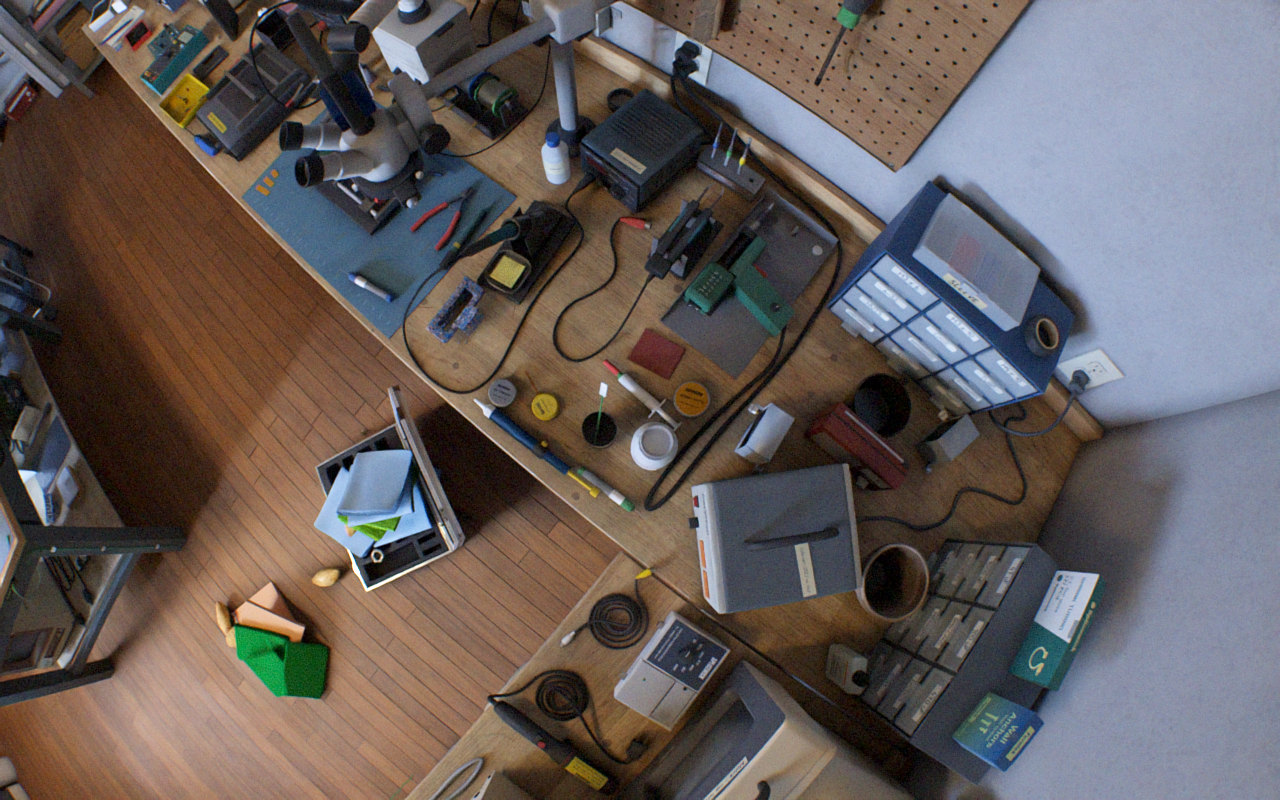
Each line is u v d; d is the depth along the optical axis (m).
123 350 1.672
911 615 0.776
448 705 1.487
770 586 0.697
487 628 1.537
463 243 0.915
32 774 1.272
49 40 1.681
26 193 1.827
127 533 1.274
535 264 0.904
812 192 0.929
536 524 1.598
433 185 0.943
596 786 0.731
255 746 1.422
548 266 0.918
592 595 0.822
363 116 0.508
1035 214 0.633
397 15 0.844
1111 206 0.521
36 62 1.688
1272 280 0.373
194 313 1.703
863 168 0.821
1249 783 0.222
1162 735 0.364
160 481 1.585
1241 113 0.294
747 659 0.805
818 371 0.892
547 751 0.745
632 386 0.866
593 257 0.922
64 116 1.920
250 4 1.059
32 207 1.808
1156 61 0.341
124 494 1.569
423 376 0.880
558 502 1.611
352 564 1.560
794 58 0.690
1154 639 0.466
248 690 1.462
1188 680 0.378
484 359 0.887
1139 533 0.604
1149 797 0.324
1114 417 0.785
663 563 0.833
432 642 1.523
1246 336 0.451
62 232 1.775
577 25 0.647
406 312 0.839
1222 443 0.518
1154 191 0.453
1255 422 0.466
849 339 0.904
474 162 0.955
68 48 1.644
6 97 1.941
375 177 0.647
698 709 0.775
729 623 0.816
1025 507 0.853
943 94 0.570
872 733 0.780
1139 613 0.517
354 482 1.457
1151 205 0.469
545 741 0.744
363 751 1.443
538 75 0.995
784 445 0.869
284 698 1.465
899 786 0.628
